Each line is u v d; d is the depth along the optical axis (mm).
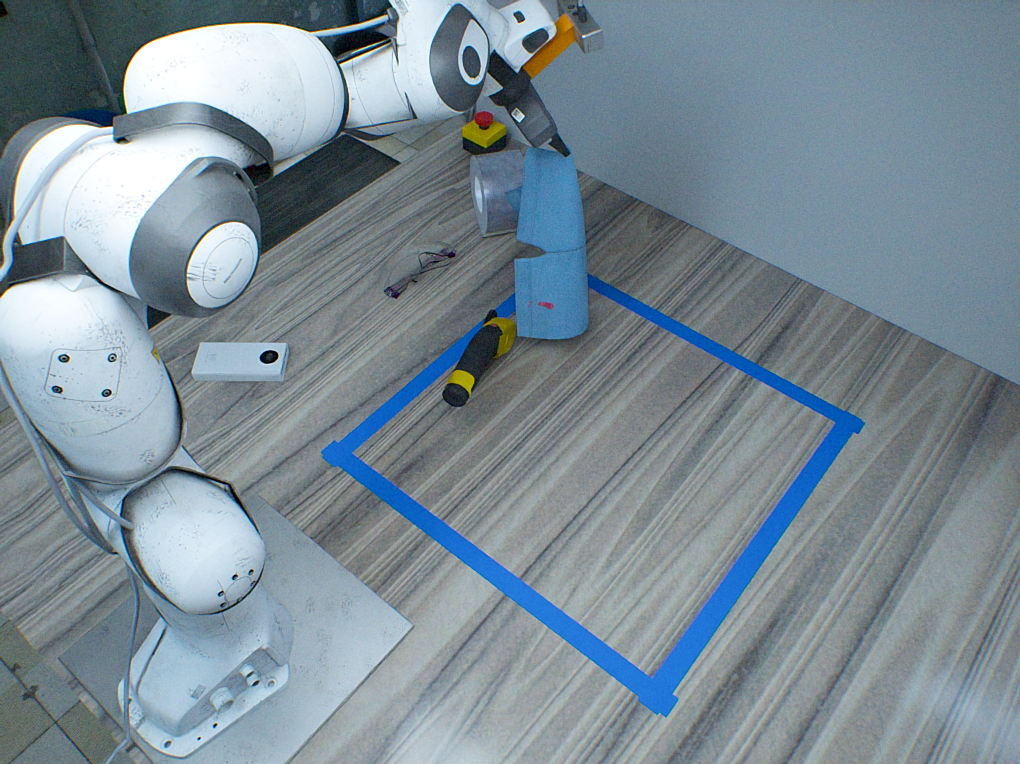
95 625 1115
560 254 1259
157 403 688
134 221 579
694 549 1202
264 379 1382
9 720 1892
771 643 1114
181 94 602
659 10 1418
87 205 589
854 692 1074
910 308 1454
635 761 1017
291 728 1026
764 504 1252
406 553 1191
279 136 672
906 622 1136
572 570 1178
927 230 1346
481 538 1208
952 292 1384
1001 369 1412
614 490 1263
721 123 1474
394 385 1387
